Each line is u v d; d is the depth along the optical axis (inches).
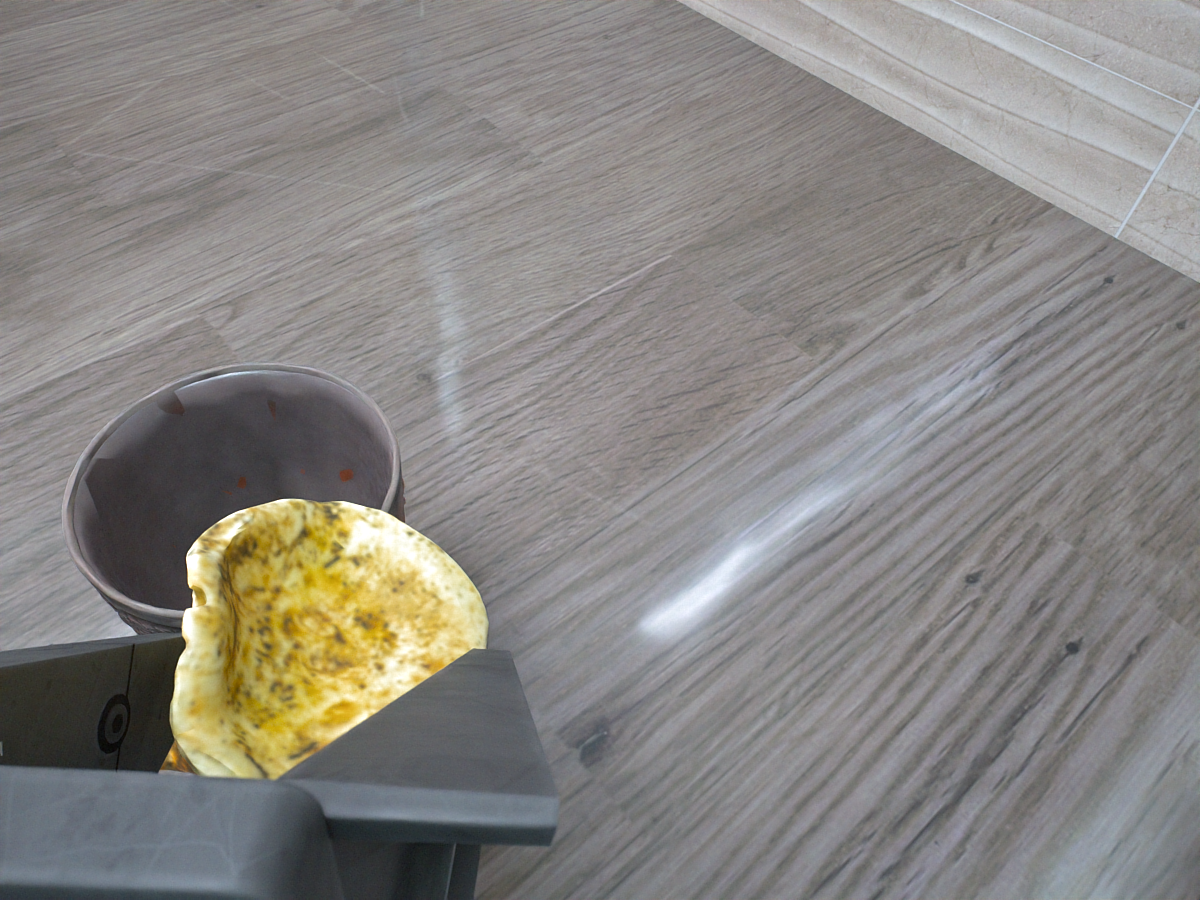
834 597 10.80
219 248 14.36
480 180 15.85
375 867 3.01
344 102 17.24
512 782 2.47
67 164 15.58
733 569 10.98
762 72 18.69
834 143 17.11
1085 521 11.69
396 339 13.24
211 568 5.74
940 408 12.85
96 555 7.94
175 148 16.03
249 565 6.24
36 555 10.67
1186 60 13.51
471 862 4.74
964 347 13.68
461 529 11.17
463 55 18.58
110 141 16.07
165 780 2.12
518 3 20.15
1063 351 13.72
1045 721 9.92
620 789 9.24
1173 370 13.56
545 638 10.28
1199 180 14.17
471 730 3.17
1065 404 13.01
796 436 12.39
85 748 4.80
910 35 16.65
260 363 9.03
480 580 10.72
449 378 12.79
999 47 15.52
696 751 9.53
